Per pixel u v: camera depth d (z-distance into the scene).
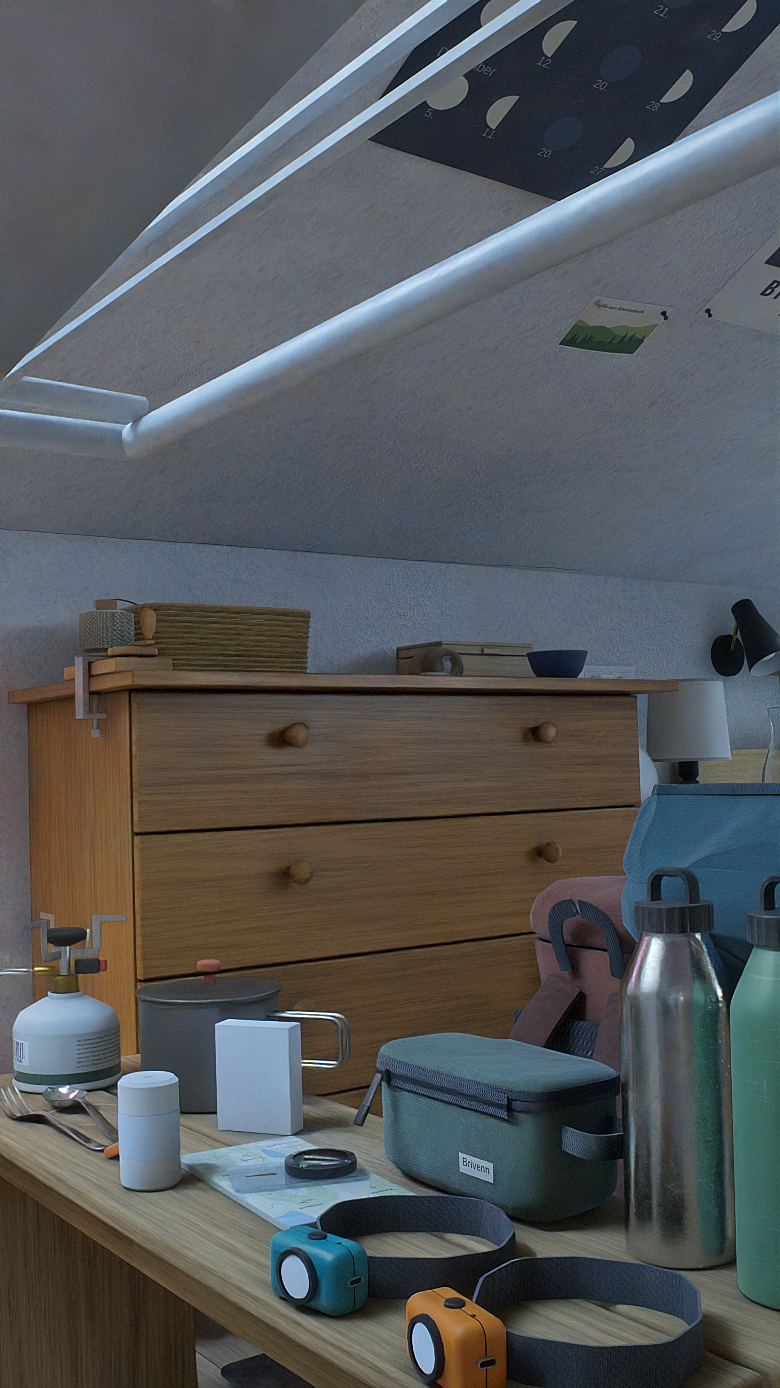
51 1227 1.359
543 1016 1.308
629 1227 0.829
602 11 1.442
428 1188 0.980
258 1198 0.949
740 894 0.899
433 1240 0.871
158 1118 0.991
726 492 2.529
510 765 2.027
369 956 1.861
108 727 1.745
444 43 1.426
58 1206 1.171
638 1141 0.821
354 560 2.358
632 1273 0.755
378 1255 0.846
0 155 0.075
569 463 2.279
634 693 2.197
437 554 2.435
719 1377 0.659
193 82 0.083
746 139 0.346
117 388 1.786
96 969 1.350
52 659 2.029
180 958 1.696
